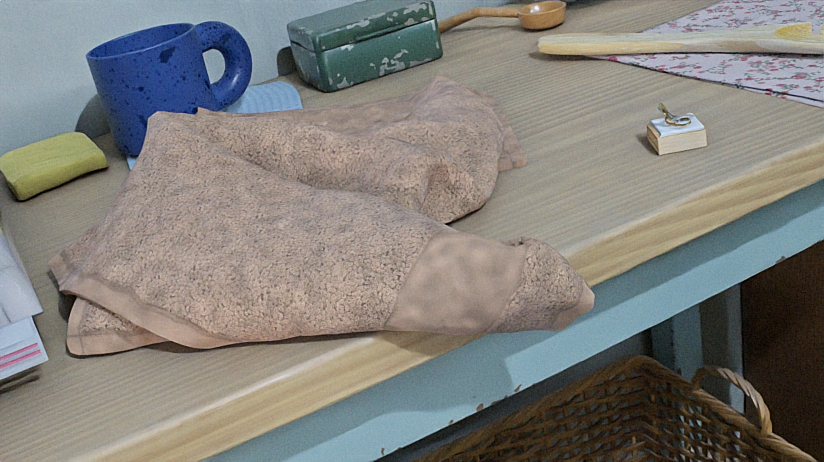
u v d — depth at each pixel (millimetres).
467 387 514
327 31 769
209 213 474
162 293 446
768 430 888
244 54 770
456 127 561
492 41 836
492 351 514
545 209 512
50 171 693
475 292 413
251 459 468
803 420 1214
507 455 1006
